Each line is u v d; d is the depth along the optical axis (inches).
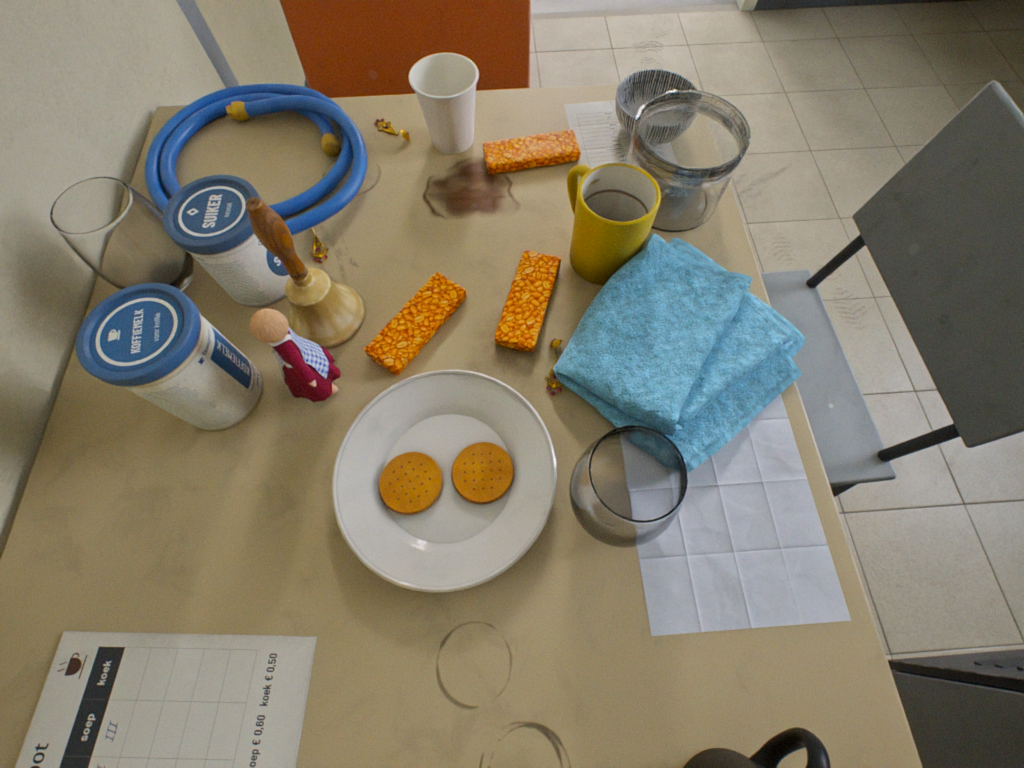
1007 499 46.33
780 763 14.24
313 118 24.71
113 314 15.01
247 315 20.55
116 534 16.93
